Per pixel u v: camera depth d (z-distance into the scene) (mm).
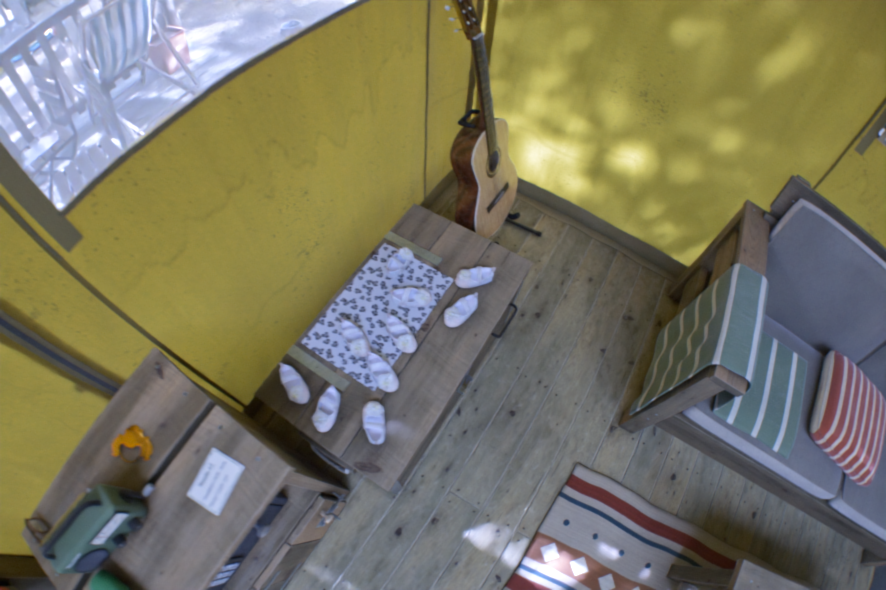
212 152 756
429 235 1335
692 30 1009
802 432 1070
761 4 801
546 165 1822
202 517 629
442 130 1655
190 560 590
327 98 967
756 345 976
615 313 1743
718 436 1174
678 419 1229
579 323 1714
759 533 1277
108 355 748
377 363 1074
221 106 711
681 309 1549
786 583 817
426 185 1811
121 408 710
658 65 1176
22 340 533
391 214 1657
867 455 921
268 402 1059
